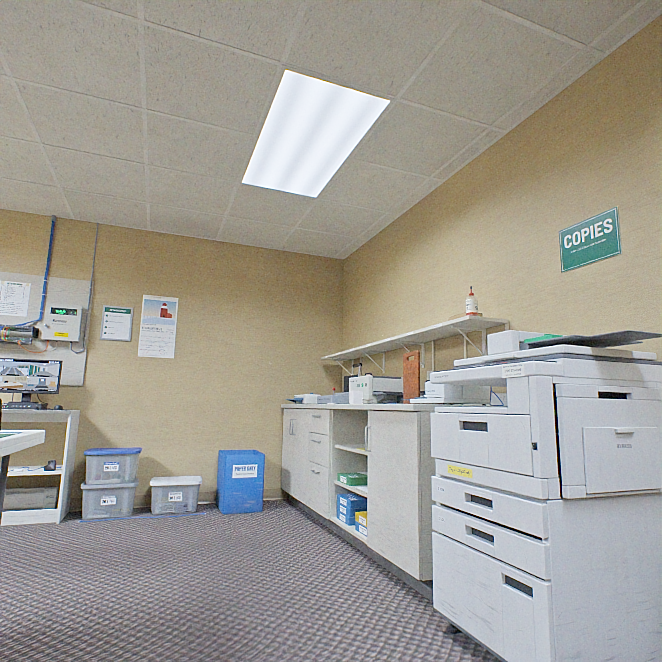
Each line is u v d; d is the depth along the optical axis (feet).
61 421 11.885
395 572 7.619
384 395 9.941
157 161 9.667
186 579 7.269
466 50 6.536
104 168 9.999
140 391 12.756
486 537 5.148
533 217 7.673
